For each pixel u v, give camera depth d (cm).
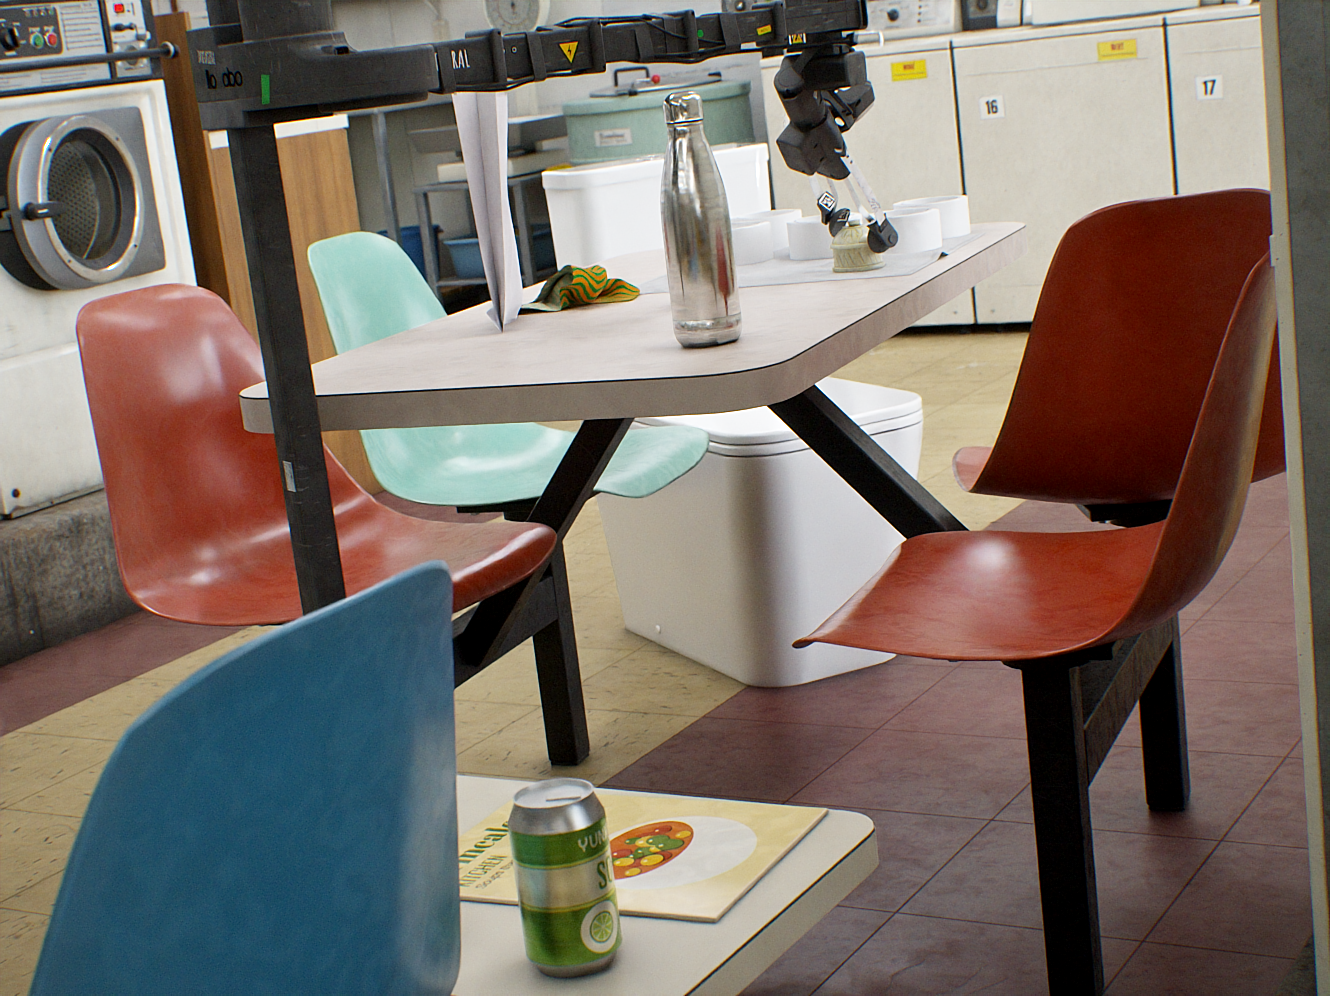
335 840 110.9
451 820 126.4
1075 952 229.8
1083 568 235.5
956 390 595.4
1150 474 257.2
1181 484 197.5
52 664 423.6
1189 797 286.6
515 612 294.1
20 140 438.3
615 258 320.5
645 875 161.0
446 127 839.2
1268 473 261.8
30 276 450.0
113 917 99.9
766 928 150.9
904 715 332.8
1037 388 254.0
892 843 283.2
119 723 378.8
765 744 327.4
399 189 893.3
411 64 199.5
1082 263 245.9
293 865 108.2
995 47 658.6
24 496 447.7
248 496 285.1
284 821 106.7
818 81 246.3
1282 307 170.7
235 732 101.8
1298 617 176.1
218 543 278.6
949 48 698.1
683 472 317.0
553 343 239.9
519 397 214.5
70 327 459.8
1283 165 168.0
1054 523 438.2
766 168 383.7
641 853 165.4
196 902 103.2
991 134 665.9
